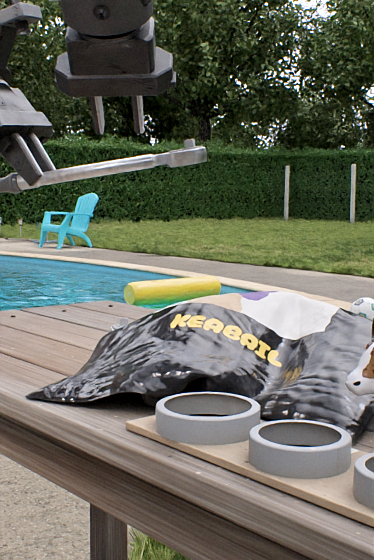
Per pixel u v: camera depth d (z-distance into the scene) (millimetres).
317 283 7844
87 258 10537
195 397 622
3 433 791
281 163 24997
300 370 655
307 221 23206
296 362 682
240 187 24044
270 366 691
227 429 549
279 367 693
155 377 640
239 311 727
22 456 763
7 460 2678
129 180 21414
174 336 698
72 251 11711
